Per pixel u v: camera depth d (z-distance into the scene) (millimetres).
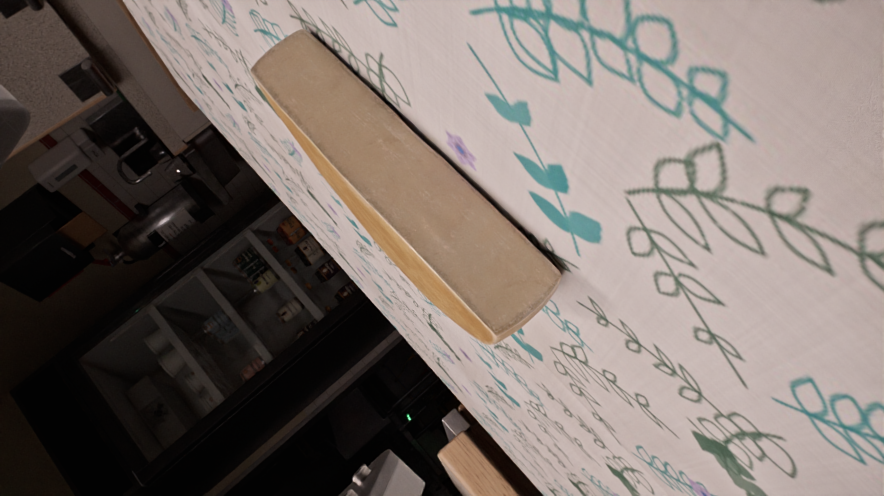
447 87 198
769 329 147
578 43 133
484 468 826
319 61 262
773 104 103
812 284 125
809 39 90
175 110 1789
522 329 321
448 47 180
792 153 107
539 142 175
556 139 166
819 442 163
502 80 168
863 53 85
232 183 3565
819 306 128
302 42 265
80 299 3387
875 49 83
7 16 1265
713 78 110
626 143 143
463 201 232
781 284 133
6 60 1335
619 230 172
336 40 252
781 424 173
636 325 206
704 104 116
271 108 466
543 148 175
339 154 245
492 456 888
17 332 3229
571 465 470
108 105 2627
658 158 137
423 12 178
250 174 3617
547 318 276
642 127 135
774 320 143
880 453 144
